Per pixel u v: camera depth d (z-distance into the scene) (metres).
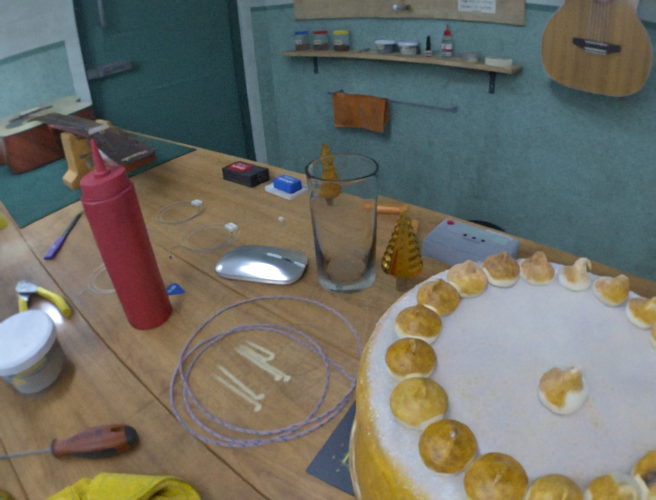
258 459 0.288
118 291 0.386
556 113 1.367
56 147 0.946
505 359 0.231
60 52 1.268
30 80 1.214
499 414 0.200
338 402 0.328
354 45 1.770
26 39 1.142
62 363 0.363
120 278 0.374
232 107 2.093
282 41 2.012
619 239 1.408
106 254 0.359
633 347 0.224
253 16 1.929
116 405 0.328
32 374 0.318
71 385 0.345
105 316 0.433
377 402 0.215
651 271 1.364
